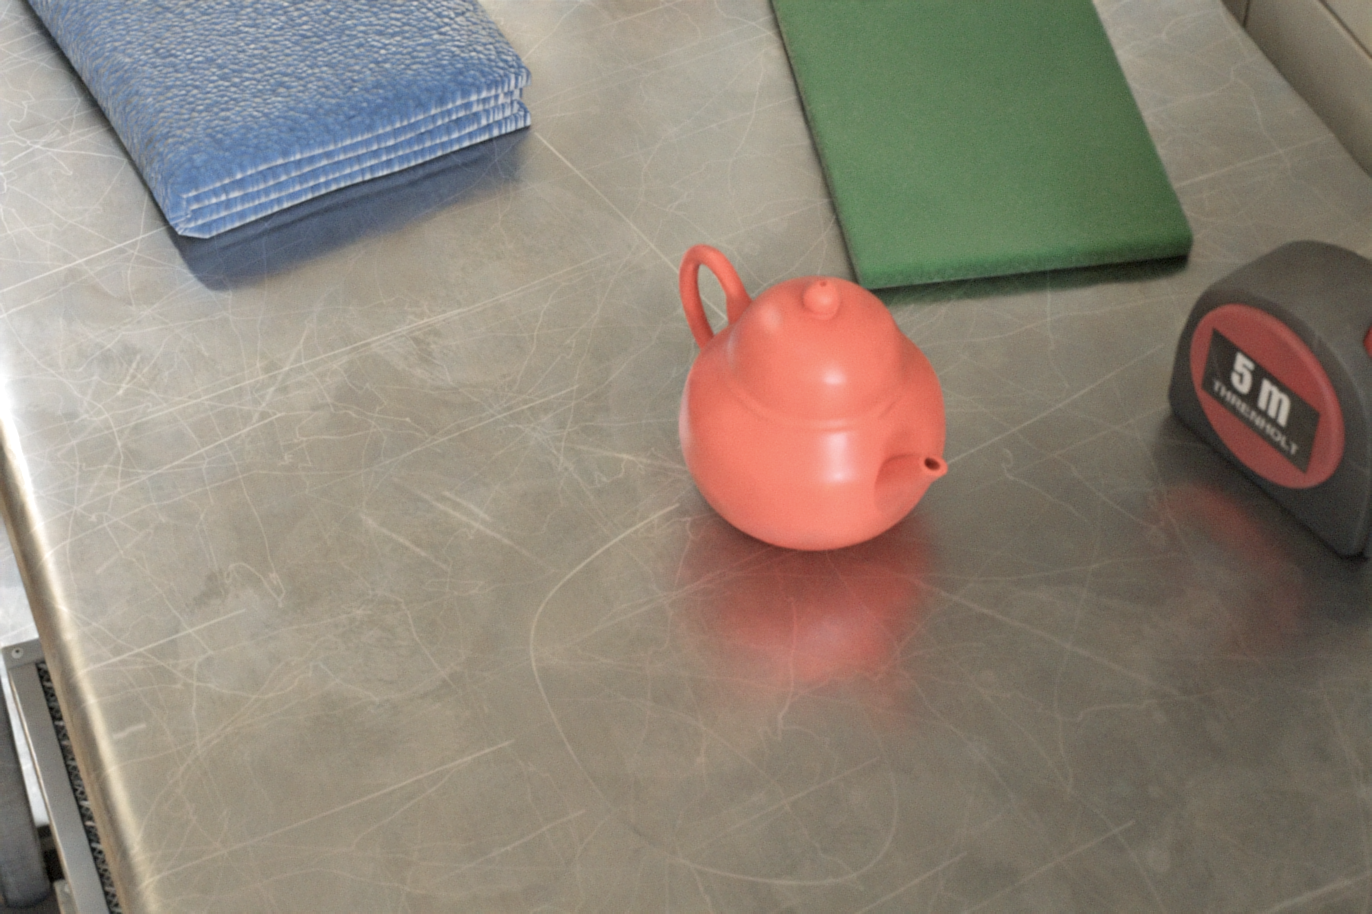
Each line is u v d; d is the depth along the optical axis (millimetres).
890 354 758
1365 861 716
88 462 834
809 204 891
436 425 836
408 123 902
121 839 746
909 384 768
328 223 898
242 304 876
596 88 935
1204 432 811
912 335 850
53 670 805
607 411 836
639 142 915
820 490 760
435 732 760
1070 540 793
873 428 760
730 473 769
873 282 860
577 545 802
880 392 757
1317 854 718
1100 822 729
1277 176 887
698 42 947
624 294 869
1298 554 784
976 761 744
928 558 791
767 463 762
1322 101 942
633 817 738
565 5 965
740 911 717
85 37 936
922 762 745
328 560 804
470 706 766
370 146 900
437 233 892
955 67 918
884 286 862
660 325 859
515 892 725
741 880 723
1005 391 832
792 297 764
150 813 748
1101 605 776
